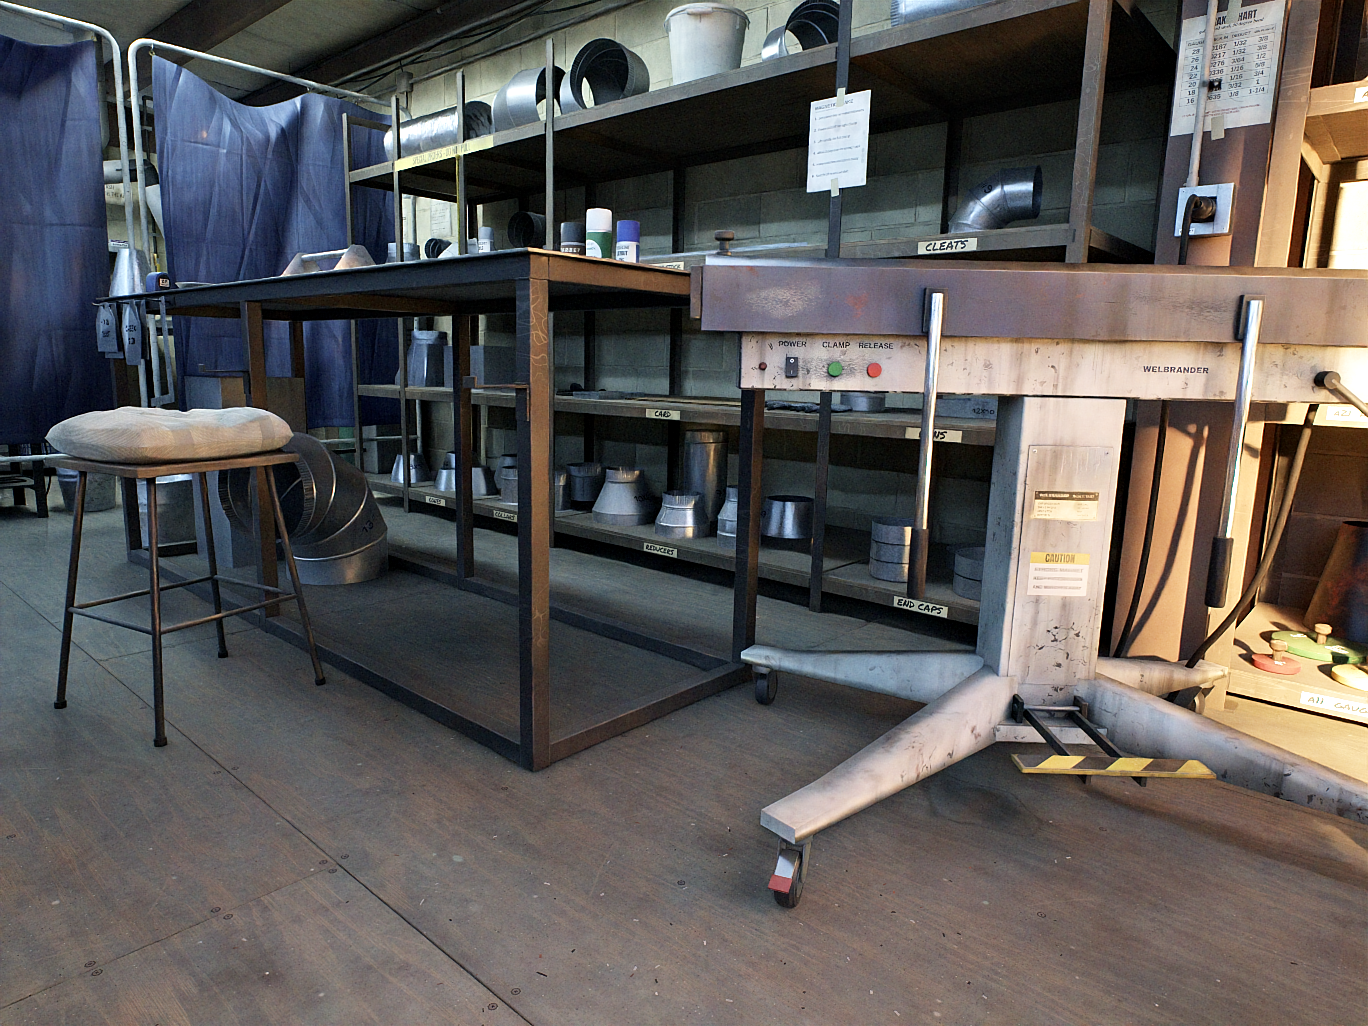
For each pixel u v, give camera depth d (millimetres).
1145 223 2599
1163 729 1404
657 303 2060
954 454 3091
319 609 2526
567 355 4425
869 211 3204
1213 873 1284
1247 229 1857
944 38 2280
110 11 5071
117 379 2936
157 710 1618
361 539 2824
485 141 3415
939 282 1365
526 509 1477
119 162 5400
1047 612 1474
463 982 1026
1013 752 1681
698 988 1025
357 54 5427
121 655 2104
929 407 1378
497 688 1950
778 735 1736
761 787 1520
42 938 1083
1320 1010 1008
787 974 1052
